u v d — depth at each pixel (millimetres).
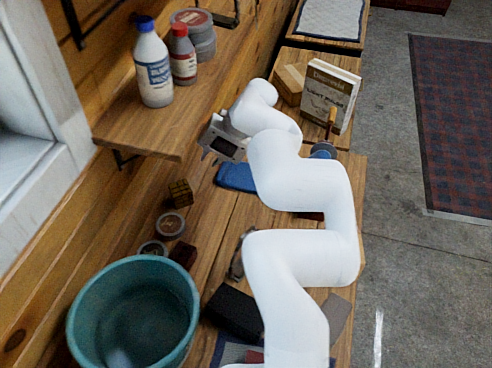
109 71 819
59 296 822
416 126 2776
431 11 3853
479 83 3119
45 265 749
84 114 765
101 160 862
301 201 585
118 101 847
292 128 818
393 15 3840
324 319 511
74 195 791
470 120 2824
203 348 898
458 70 3235
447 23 3747
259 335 863
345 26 2664
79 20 693
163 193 1192
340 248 558
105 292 846
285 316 491
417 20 3780
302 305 492
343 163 1289
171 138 774
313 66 1808
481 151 2618
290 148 641
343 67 2361
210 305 907
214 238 1091
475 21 3774
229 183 1203
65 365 858
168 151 751
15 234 625
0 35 545
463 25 3724
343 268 554
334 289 998
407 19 3791
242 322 883
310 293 990
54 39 617
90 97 773
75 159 737
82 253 869
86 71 743
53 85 636
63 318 853
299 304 491
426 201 2332
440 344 1796
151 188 1111
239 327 882
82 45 695
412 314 1883
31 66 583
